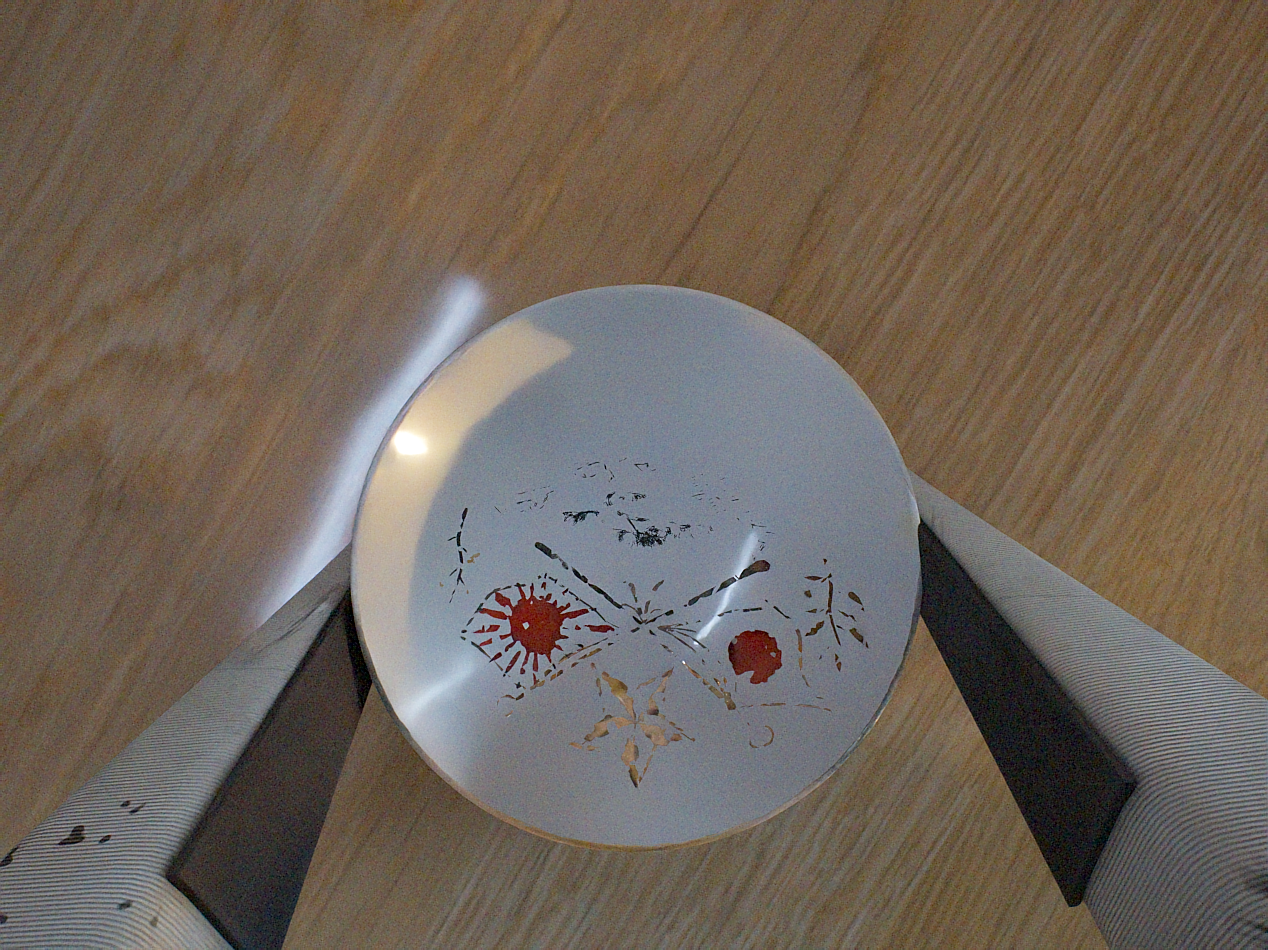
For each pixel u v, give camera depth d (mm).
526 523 98
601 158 111
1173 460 120
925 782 121
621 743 96
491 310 112
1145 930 50
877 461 87
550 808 88
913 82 113
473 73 109
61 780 112
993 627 68
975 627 72
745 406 94
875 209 114
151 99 107
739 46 112
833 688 92
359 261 110
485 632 95
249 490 111
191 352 109
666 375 93
